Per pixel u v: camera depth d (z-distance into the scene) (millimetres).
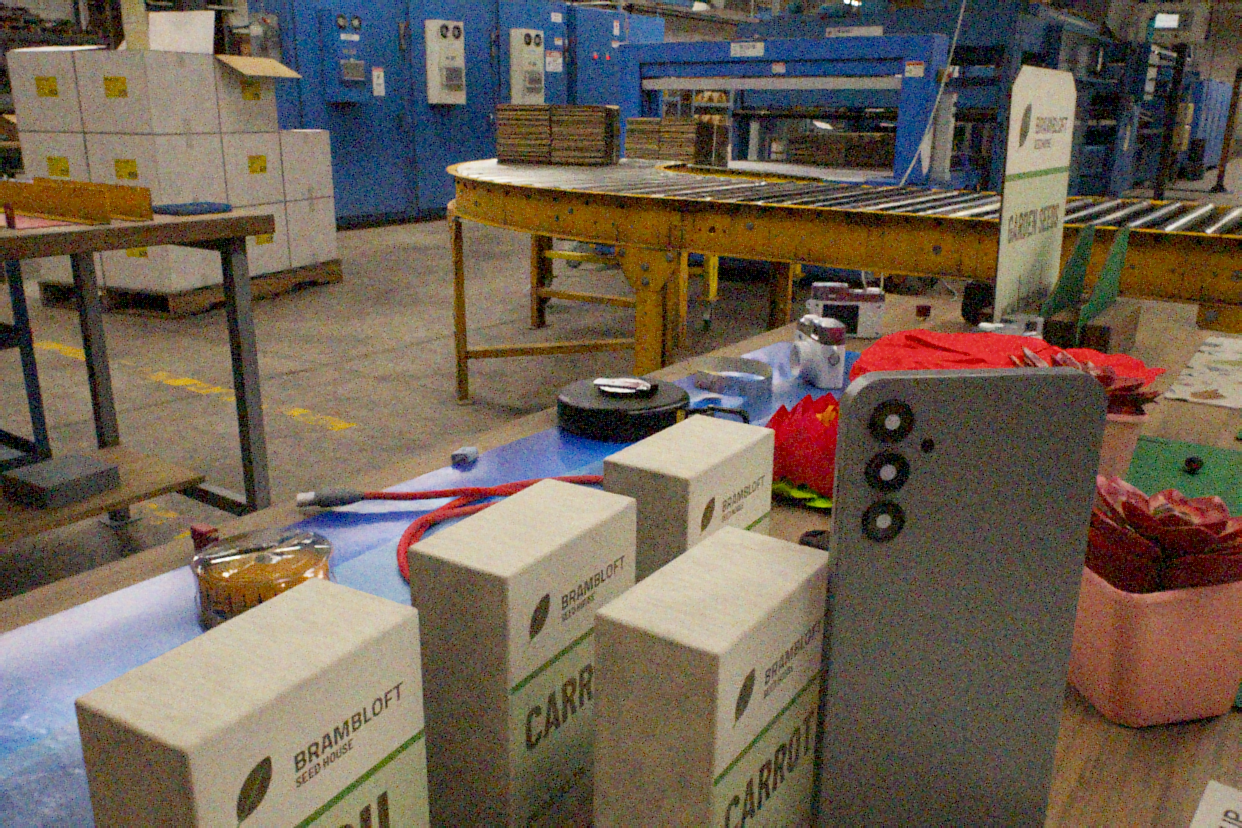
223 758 226
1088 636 416
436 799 341
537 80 10576
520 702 316
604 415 745
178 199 5205
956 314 1255
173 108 5105
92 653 453
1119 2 10317
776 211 2575
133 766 229
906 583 298
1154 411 852
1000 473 292
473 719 322
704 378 862
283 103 8540
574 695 345
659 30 13144
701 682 263
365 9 8873
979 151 10658
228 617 462
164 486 2373
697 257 6764
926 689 310
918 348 829
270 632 266
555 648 329
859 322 1108
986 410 286
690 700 267
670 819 281
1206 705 409
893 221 2405
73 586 519
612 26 11732
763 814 304
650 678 273
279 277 5967
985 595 303
